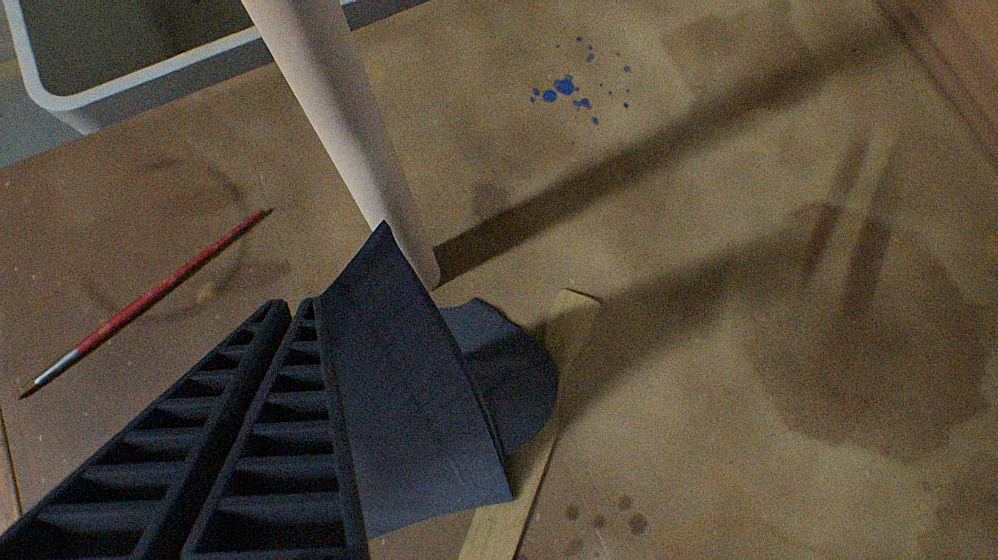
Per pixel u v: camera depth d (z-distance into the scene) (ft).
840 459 1.267
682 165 1.457
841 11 1.550
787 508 1.246
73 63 1.998
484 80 1.543
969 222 1.389
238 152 1.519
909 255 1.375
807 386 1.308
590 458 1.289
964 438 1.267
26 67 1.772
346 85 0.720
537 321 1.372
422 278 1.314
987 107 1.389
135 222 1.481
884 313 1.343
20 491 1.323
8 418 1.367
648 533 1.245
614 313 1.369
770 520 1.242
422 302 0.774
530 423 1.189
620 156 1.471
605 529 1.251
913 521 1.230
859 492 1.248
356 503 0.416
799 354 1.327
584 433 1.303
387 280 0.708
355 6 1.809
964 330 1.325
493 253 1.419
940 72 1.462
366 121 0.795
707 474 1.270
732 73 1.517
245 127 1.537
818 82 1.499
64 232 1.482
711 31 1.551
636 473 1.277
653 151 1.470
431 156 1.493
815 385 1.308
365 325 0.700
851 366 1.316
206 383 0.528
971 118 1.435
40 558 0.423
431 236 1.437
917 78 1.490
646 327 1.358
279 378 0.522
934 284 1.355
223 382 0.527
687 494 1.262
